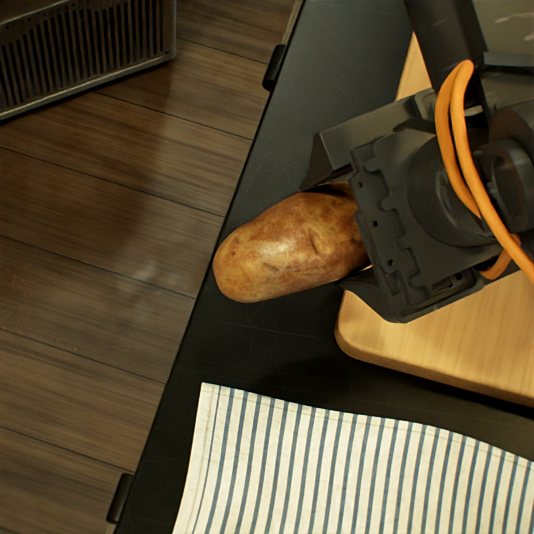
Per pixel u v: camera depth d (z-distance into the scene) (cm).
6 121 188.9
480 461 79.7
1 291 179.3
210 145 189.4
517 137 49.0
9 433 172.1
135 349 177.5
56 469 170.8
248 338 81.9
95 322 178.6
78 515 168.7
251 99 192.6
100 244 182.8
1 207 183.9
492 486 79.1
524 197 48.2
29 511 168.4
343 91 88.7
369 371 81.5
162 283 181.2
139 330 178.5
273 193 85.6
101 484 170.4
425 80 86.9
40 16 167.9
